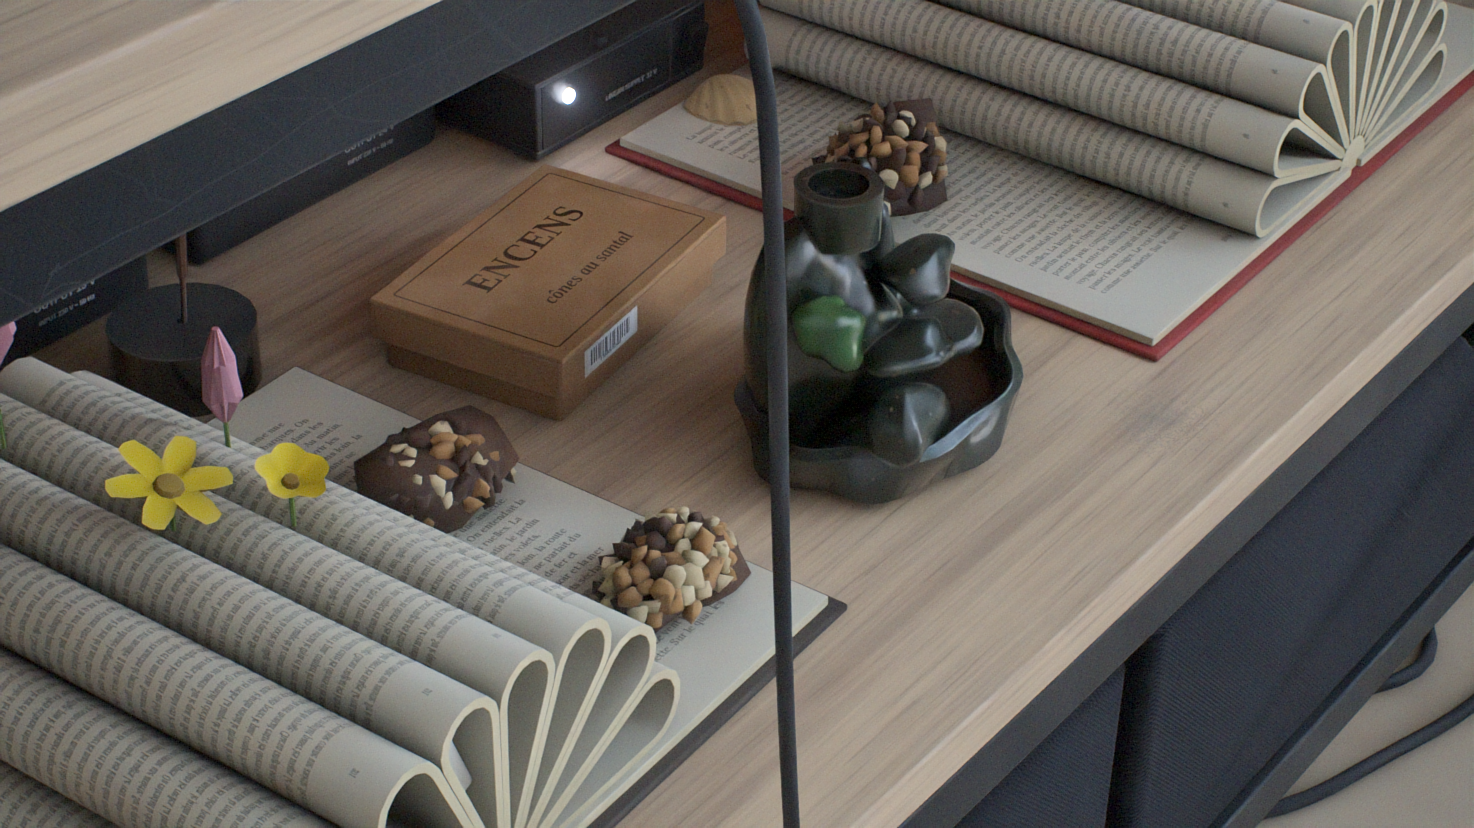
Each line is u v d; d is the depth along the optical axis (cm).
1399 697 104.7
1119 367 79.0
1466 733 103.0
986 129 88.6
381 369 78.2
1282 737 88.4
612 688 61.8
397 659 56.8
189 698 56.7
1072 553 71.2
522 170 88.5
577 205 81.8
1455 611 109.5
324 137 38.2
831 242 71.1
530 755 58.5
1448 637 108.0
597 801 61.8
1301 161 86.2
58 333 78.7
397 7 37.7
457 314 76.3
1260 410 77.2
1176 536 72.5
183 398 75.5
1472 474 95.8
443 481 69.6
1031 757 70.8
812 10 91.9
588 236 80.2
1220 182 84.1
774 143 44.3
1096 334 80.2
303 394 76.0
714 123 90.6
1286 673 86.2
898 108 86.3
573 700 59.9
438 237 84.8
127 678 57.5
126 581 59.6
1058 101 87.4
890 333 72.4
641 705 64.0
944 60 89.4
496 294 77.3
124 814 56.4
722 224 81.4
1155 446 75.6
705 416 76.4
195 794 55.7
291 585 59.5
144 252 36.1
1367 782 100.5
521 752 58.7
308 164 38.2
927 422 71.8
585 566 69.4
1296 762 89.8
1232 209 83.9
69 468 62.9
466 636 57.5
